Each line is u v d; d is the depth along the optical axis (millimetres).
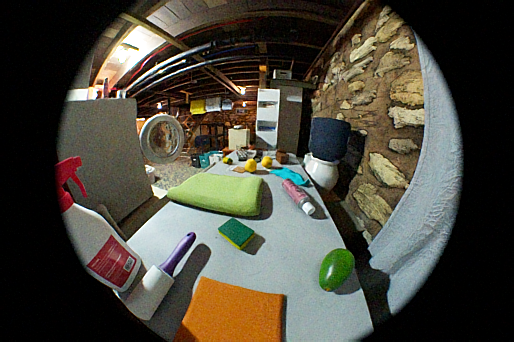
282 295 113
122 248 77
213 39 790
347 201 601
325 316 59
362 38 247
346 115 656
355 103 521
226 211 312
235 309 86
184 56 708
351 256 123
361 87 433
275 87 1285
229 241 228
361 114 493
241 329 52
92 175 231
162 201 861
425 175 104
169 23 366
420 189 117
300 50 1047
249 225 287
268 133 1339
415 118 143
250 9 375
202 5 299
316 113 1278
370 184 423
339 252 141
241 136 1229
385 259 126
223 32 747
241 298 107
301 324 56
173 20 352
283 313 81
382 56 194
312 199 404
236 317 72
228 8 368
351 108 590
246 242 225
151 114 4671
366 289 137
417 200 121
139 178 664
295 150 1607
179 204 328
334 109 822
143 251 134
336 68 633
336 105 769
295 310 83
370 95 372
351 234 389
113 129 376
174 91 2188
